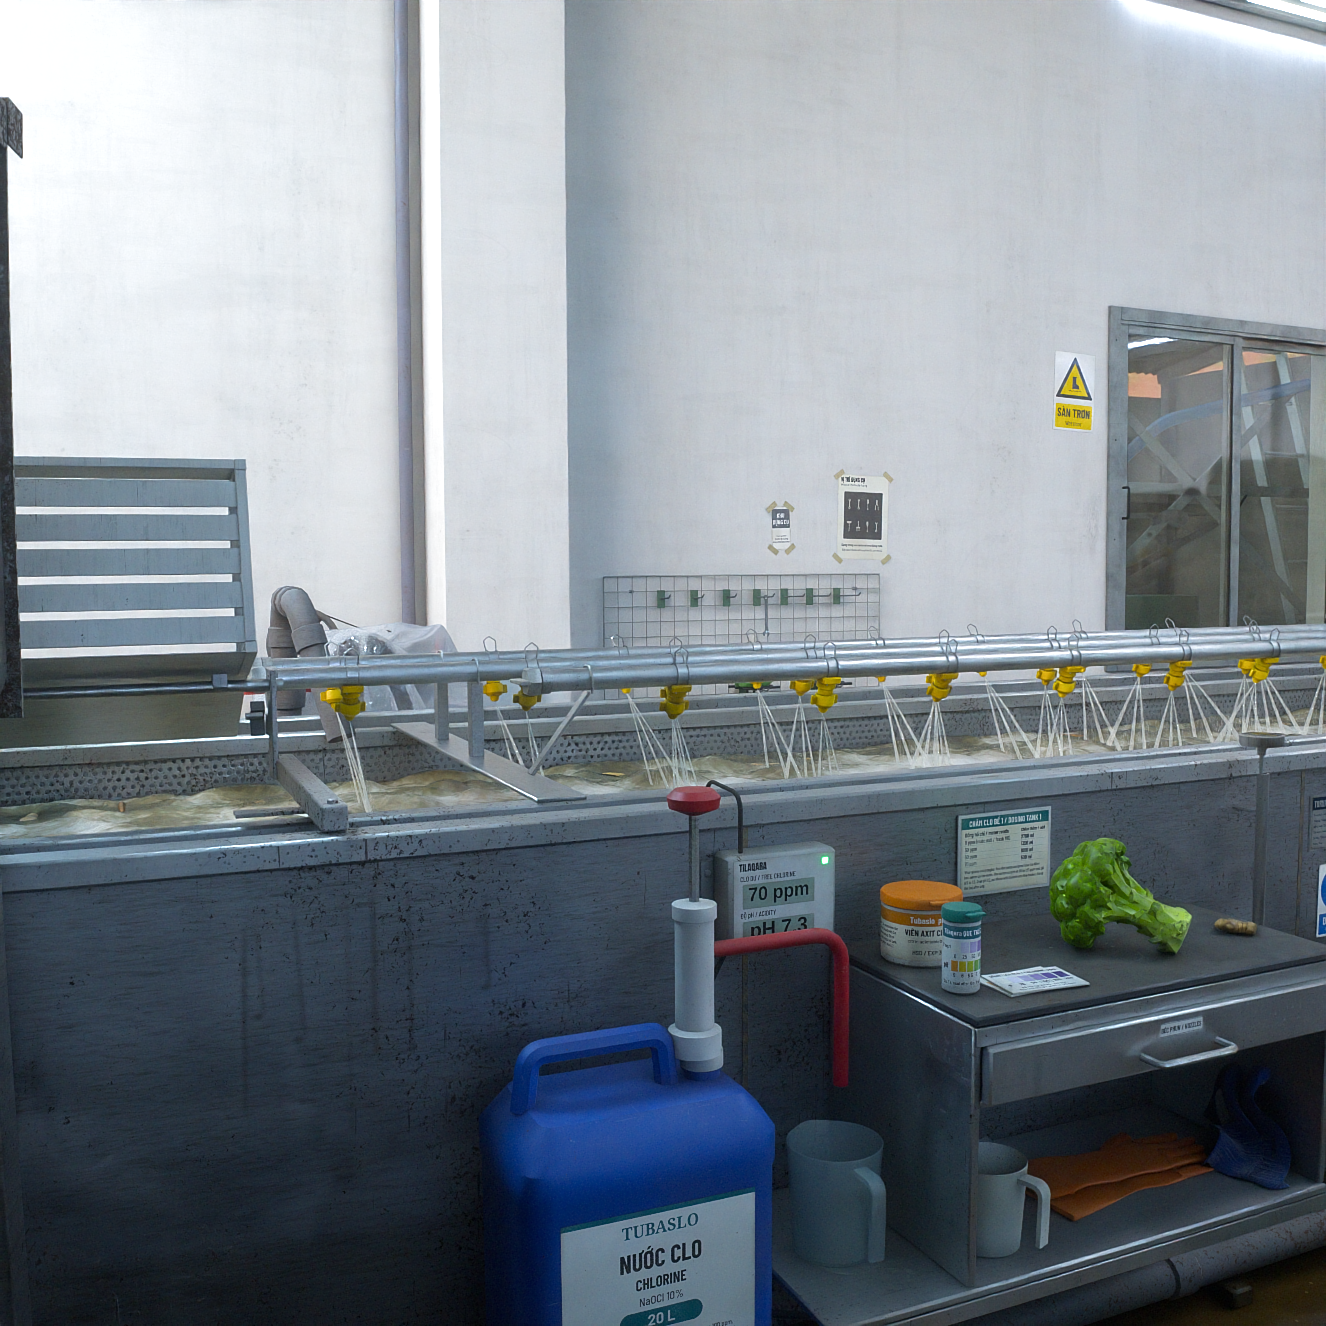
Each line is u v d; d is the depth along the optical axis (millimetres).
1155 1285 1873
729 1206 1391
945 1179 1500
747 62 4381
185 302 3725
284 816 2100
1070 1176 1705
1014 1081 1448
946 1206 1499
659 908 1625
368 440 3961
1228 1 5161
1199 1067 1884
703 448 4408
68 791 2477
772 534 4532
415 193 3968
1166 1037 1537
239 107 3746
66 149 3570
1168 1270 1893
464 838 1511
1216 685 3379
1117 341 5072
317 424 3897
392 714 2680
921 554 4783
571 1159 1321
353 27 3859
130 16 3610
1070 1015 1491
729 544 4469
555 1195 1308
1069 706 3433
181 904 1397
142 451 3706
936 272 4734
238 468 1760
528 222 3860
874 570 4707
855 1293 1462
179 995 1402
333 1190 1483
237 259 3774
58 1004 1353
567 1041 1400
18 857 1350
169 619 1681
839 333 4588
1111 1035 1501
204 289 3743
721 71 4345
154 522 1704
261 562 3859
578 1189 1318
